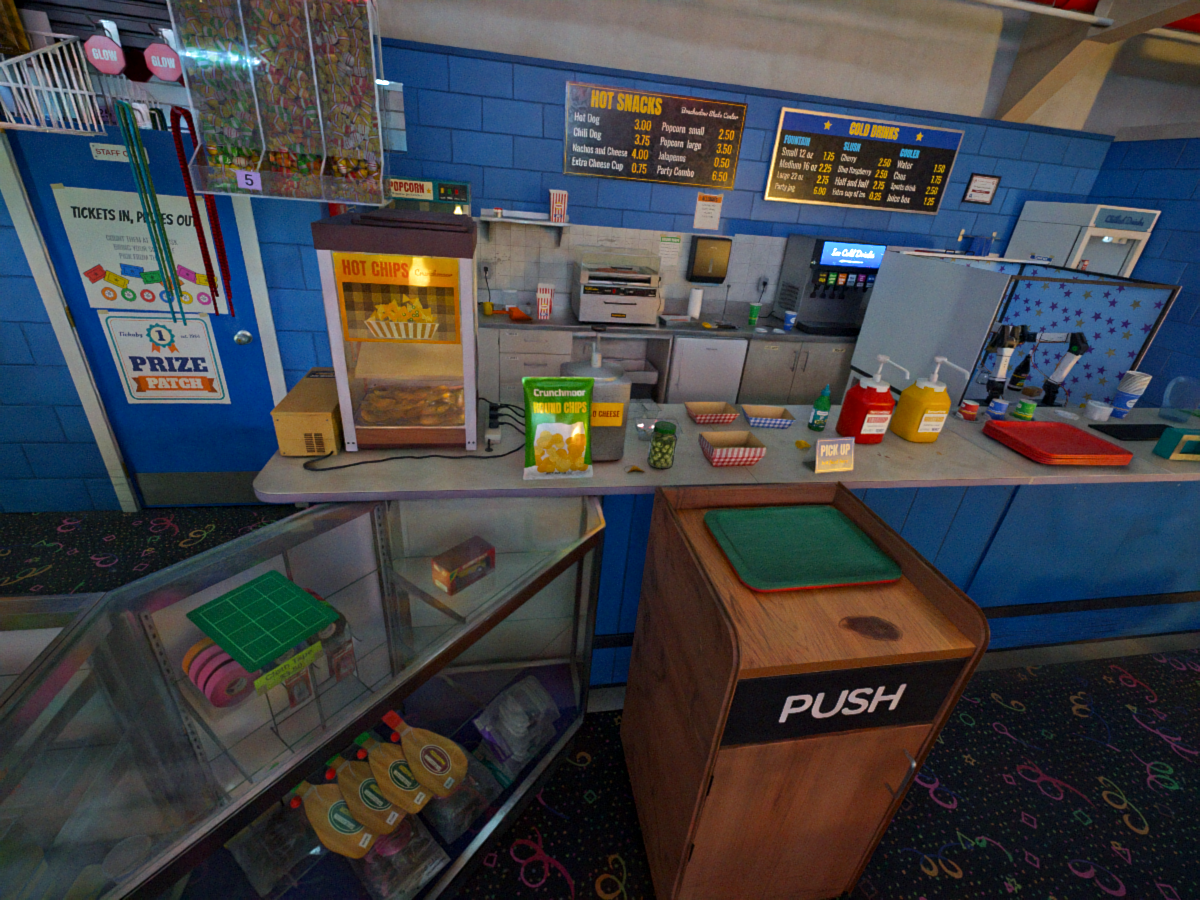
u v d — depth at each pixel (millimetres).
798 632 1091
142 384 2621
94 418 2637
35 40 1018
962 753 2000
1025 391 3677
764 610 1141
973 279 2999
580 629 2029
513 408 2036
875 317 3761
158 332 2531
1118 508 2078
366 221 1363
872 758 1222
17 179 2176
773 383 4165
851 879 1494
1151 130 4140
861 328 3903
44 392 2560
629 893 1519
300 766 829
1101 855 1716
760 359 4050
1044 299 3783
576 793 1754
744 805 1216
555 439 1520
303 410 1522
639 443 1852
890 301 3619
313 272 2531
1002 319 4087
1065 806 1850
